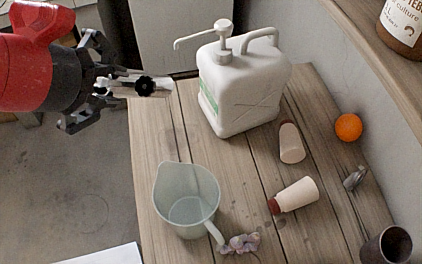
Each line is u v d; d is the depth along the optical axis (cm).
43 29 22.4
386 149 62.6
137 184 67.3
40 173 149.7
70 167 152.5
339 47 74.4
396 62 33.1
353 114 70.1
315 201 65.1
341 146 73.6
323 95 83.6
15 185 144.7
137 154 71.9
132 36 196.2
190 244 59.6
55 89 25.4
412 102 29.3
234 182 68.0
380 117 63.1
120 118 171.7
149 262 57.2
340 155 72.1
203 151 72.7
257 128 76.6
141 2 117.6
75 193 144.0
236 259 57.9
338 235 60.3
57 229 132.3
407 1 28.4
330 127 77.0
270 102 70.0
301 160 71.3
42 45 23.7
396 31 32.0
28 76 21.8
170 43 140.7
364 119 69.8
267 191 66.7
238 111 67.0
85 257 67.3
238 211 64.0
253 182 68.0
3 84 19.7
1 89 19.8
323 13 78.0
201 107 78.4
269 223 62.4
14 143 160.5
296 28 97.3
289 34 104.0
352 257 57.4
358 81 69.3
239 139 74.7
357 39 36.6
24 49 21.4
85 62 31.5
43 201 140.4
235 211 64.0
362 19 38.3
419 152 51.6
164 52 144.7
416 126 28.7
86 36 31.4
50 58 24.3
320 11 79.2
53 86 25.0
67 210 138.4
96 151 158.7
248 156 72.0
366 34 36.1
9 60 19.8
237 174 69.2
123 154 157.9
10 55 19.9
